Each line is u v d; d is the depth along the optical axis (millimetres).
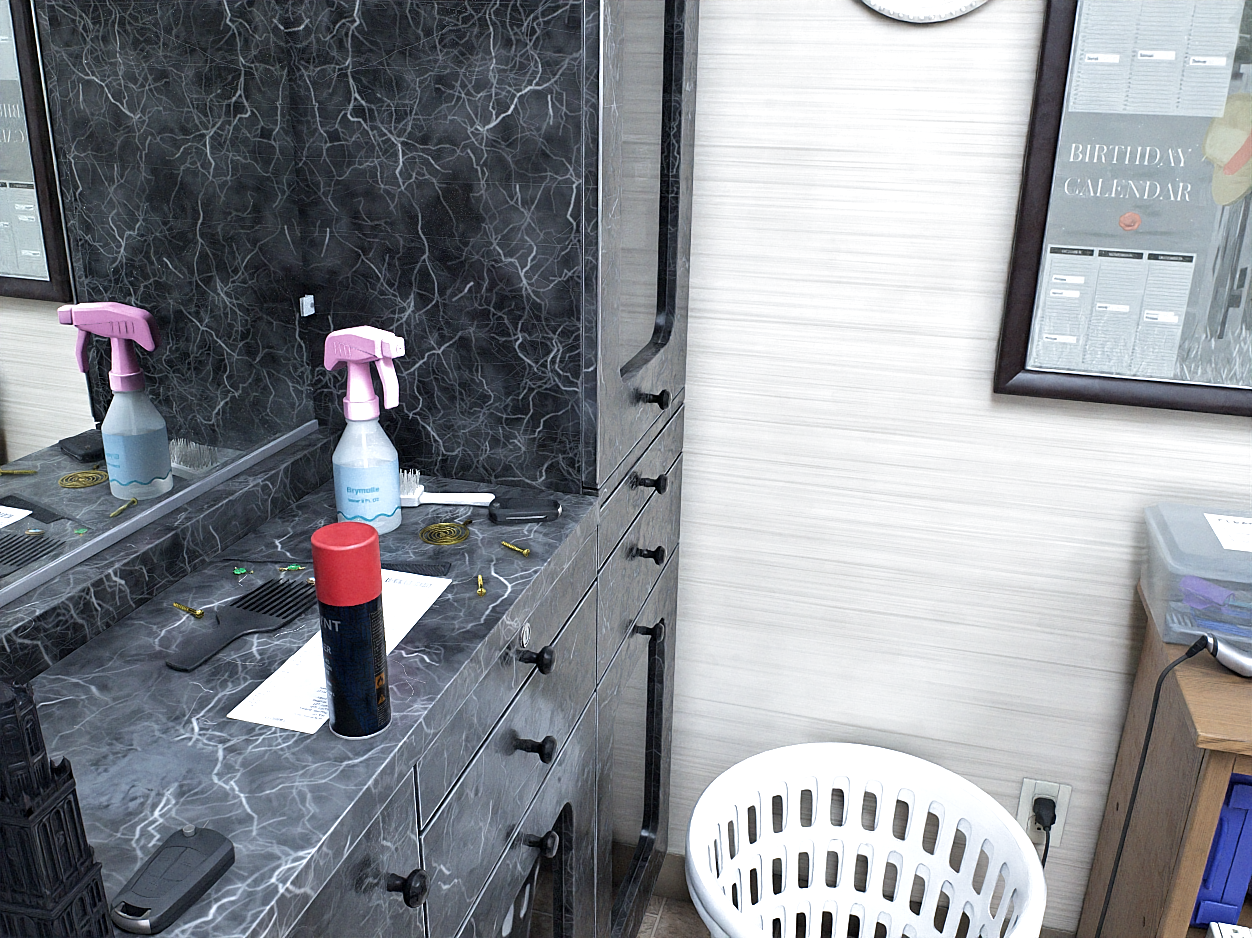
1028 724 1586
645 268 1484
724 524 1610
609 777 1355
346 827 663
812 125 1382
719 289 1489
